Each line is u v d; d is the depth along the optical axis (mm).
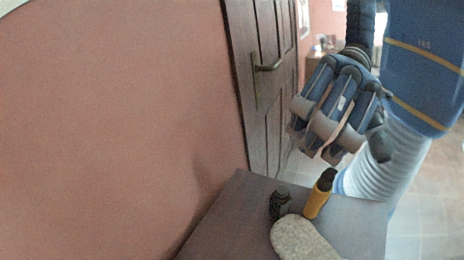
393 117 481
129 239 164
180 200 259
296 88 1168
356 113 153
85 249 100
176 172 243
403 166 443
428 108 284
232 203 311
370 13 215
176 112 226
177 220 256
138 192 181
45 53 63
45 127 76
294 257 192
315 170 1280
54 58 73
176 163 241
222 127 343
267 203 298
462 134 721
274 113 713
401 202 740
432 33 179
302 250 199
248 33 370
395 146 473
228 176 408
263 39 472
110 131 142
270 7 489
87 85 111
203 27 234
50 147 82
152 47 167
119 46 131
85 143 117
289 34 794
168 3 165
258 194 319
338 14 2126
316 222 240
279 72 674
